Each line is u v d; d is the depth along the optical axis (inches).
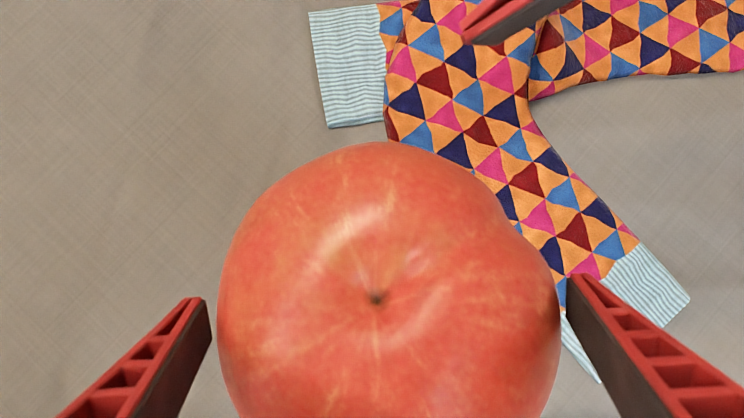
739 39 11.91
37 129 11.79
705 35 11.90
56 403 10.99
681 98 11.99
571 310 5.20
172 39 12.10
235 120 11.85
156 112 11.86
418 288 4.63
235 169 11.70
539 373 4.76
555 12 11.73
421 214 4.74
